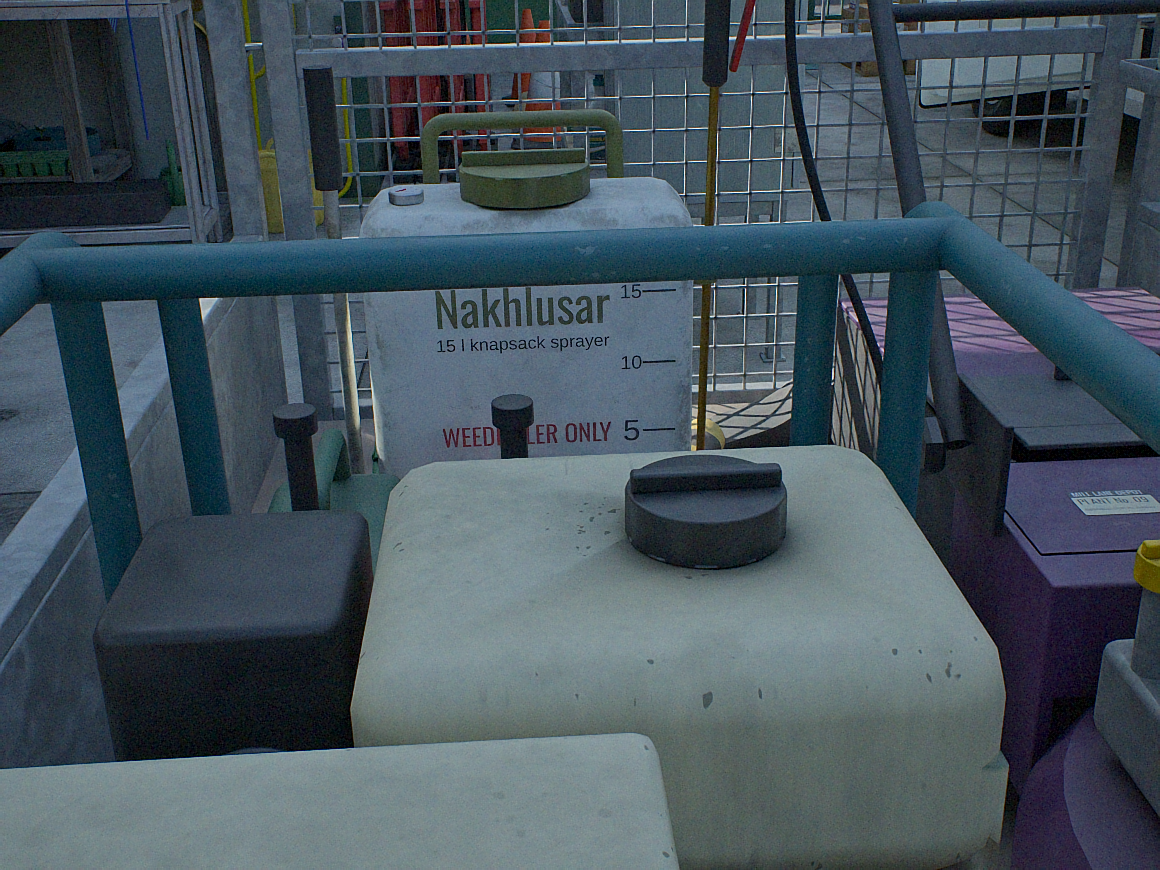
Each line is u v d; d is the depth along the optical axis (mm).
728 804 458
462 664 447
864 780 457
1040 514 987
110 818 316
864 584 487
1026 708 947
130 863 301
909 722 449
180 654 530
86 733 986
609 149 1403
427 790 322
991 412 955
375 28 5535
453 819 312
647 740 341
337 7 4966
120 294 589
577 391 1345
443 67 1721
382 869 297
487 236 597
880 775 457
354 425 1429
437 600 483
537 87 5377
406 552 522
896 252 600
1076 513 987
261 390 1692
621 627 462
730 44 1731
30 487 2764
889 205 4921
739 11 3049
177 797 322
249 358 1626
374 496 1202
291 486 1032
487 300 1301
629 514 519
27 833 312
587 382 1342
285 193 1773
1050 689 921
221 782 327
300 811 316
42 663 903
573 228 1282
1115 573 903
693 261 596
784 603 475
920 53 1750
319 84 1281
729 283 4032
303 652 533
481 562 509
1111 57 1767
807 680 446
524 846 303
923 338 683
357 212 5010
